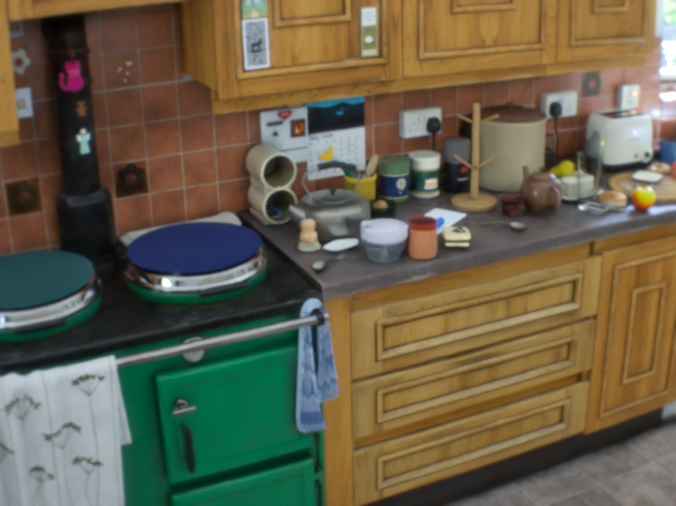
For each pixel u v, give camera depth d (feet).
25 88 8.492
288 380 8.140
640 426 11.099
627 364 10.266
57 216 8.800
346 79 8.695
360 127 10.215
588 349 9.929
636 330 10.188
